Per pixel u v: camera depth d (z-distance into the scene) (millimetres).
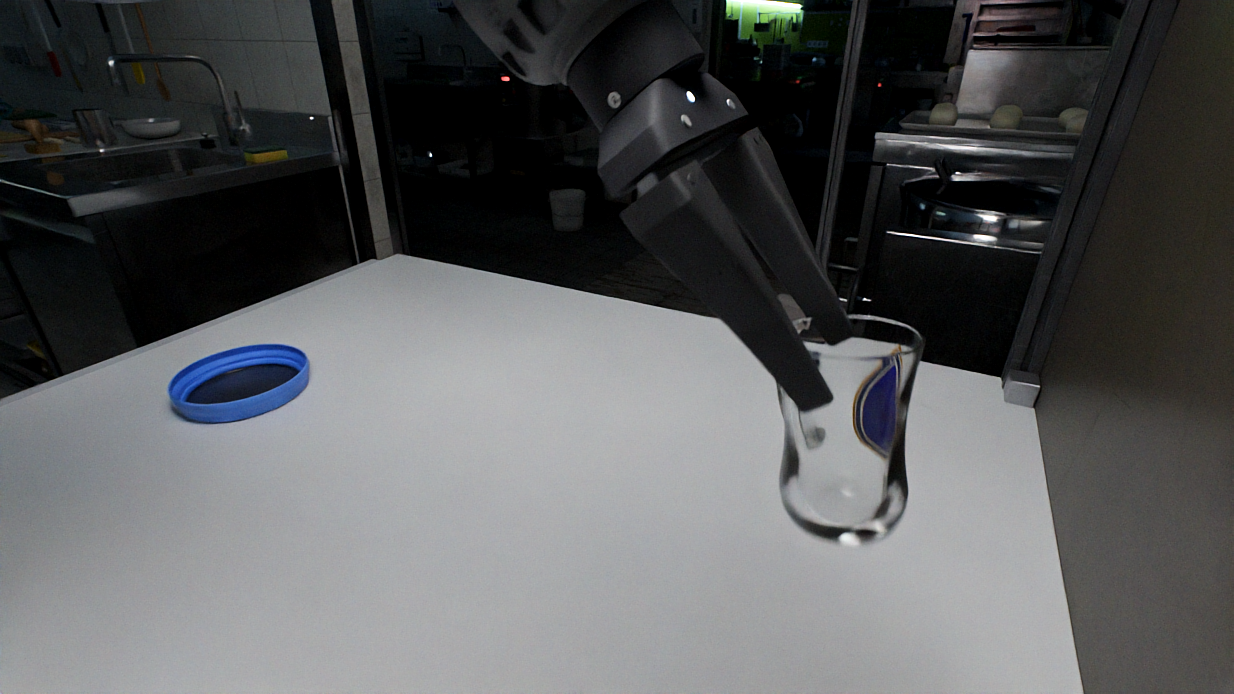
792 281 331
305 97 1870
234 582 589
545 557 618
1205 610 359
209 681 500
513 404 872
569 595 577
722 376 943
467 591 580
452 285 1279
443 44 4796
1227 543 352
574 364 976
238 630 542
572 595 577
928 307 1347
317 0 1689
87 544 634
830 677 503
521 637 536
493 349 1022
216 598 573
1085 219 780
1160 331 506
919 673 506
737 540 639
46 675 507
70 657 521
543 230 4236
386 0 5301
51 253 1566
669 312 1156
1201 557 374
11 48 2574
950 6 7147
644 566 608
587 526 657
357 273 1343
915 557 618
